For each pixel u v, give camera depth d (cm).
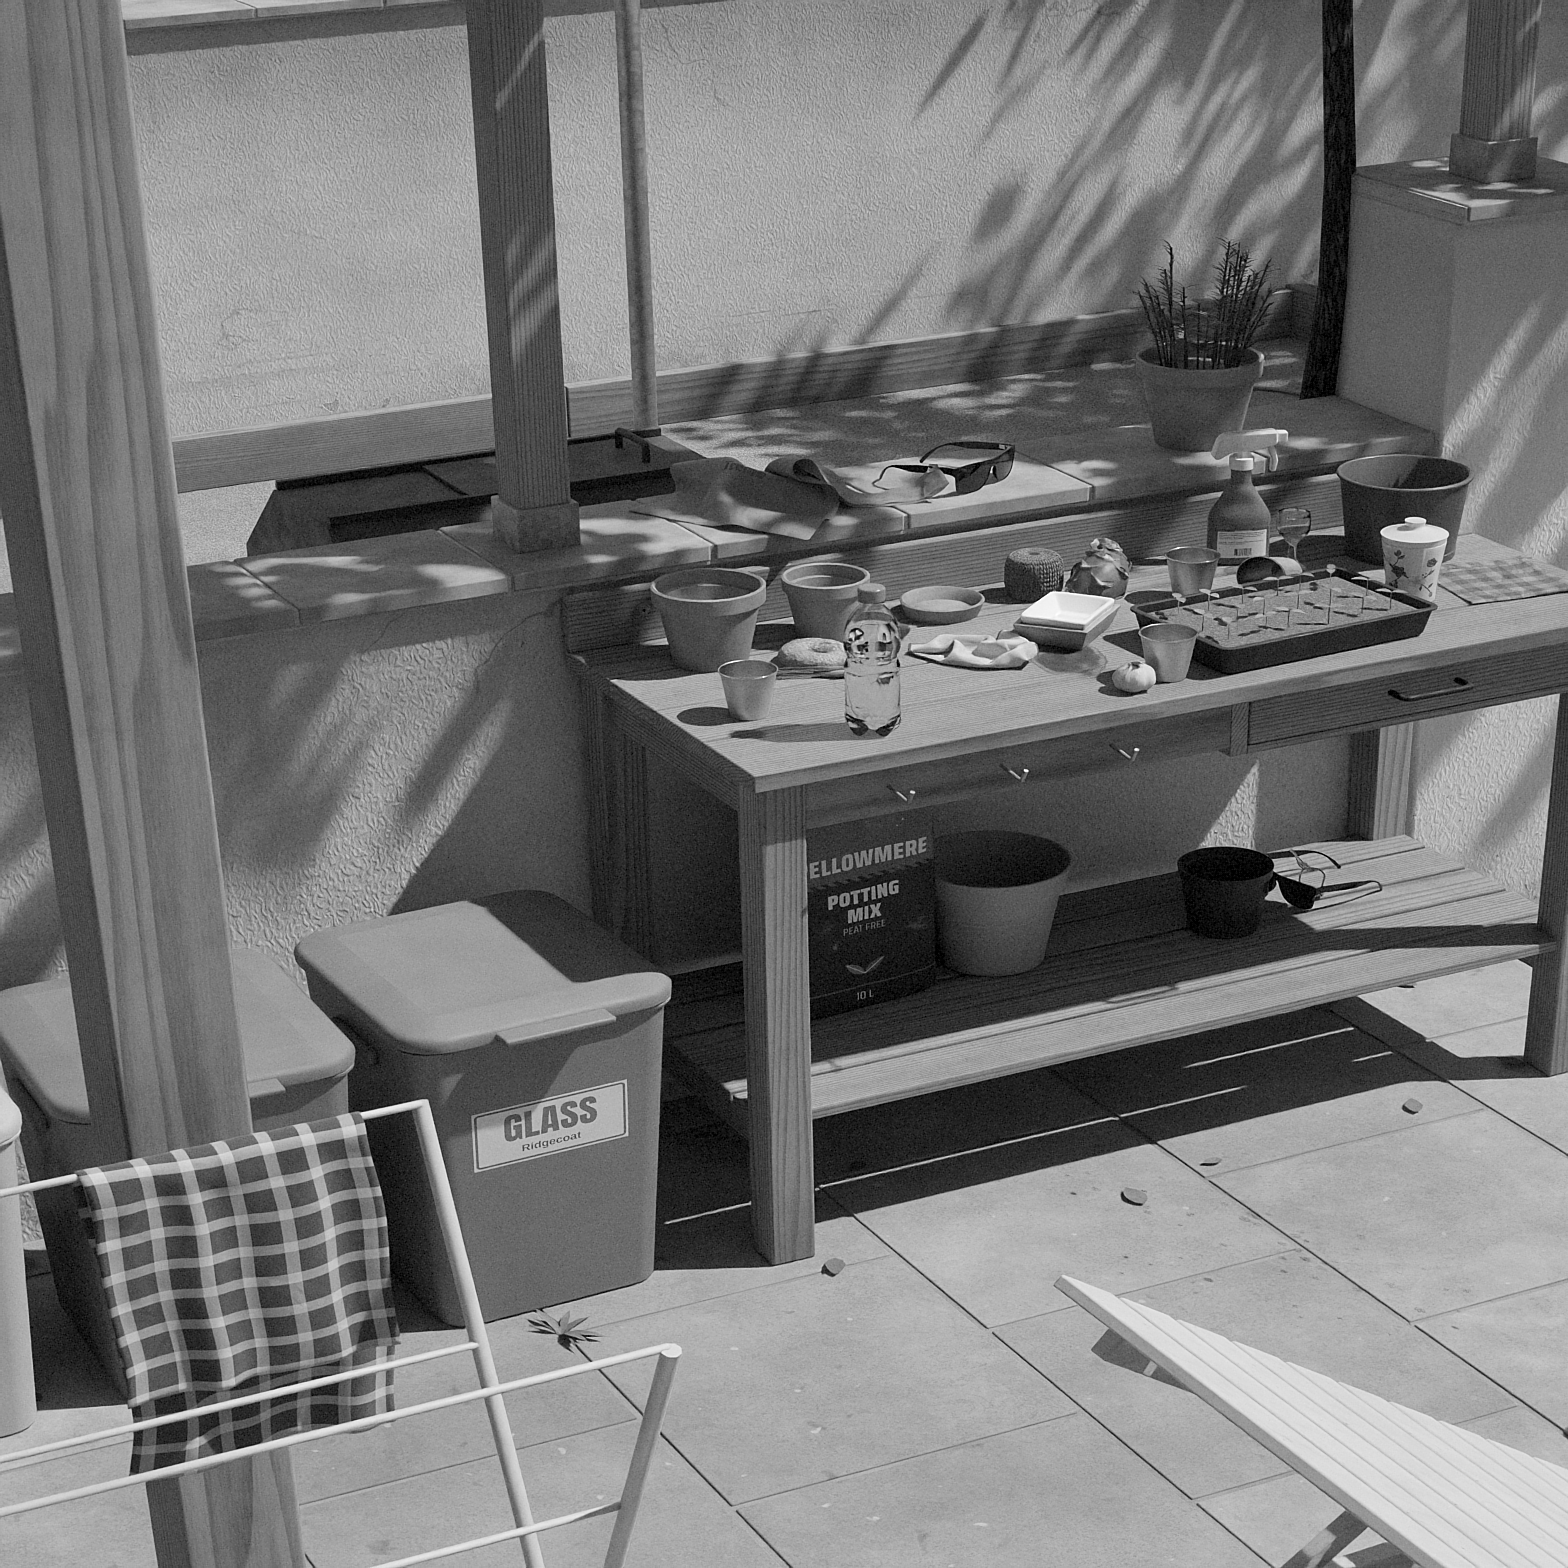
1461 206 483.7
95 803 258.6
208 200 755.6
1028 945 480.7
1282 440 478.1
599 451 518.2
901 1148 485.1
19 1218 406.6
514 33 423.6
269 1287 269.5
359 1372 269.0
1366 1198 469.5
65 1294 441.3
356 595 441.4
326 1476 410.7
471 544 460.2
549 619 455.6
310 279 774.1
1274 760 520.0
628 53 635.7
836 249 827.5
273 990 428.0
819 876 460.5
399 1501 405.6
